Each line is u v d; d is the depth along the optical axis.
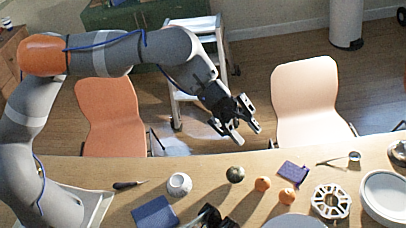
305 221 0.832
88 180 1.197
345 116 1.947
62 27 3.404
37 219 0.889
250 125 0.691
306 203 0.898
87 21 2.783
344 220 0.810
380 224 0.777
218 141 2.075
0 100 2.260
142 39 0.744
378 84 2.101
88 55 0.782
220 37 2.018
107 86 1.847
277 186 0.986
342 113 1.978
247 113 0.690
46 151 2.326
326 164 1.005
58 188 0.999
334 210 0.850
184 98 2.159
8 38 2.521
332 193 0.901
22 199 0.809
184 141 2.149
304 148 1.096
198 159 1.186
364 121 1.858
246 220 0.904
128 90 1.855
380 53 2.390
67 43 0.786
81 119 2.611
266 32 3.075
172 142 2.166
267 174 1.042
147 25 2.717
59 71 0.782
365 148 1.009
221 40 2.033
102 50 0.778
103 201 1.088
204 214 0.841
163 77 2.907
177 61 0.716
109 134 1.805
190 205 1.005
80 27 3.368
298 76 1.519
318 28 2.974
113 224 0.992
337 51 2.585
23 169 0.821
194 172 1.133
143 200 1.064
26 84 0.862
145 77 2.973
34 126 0.835
